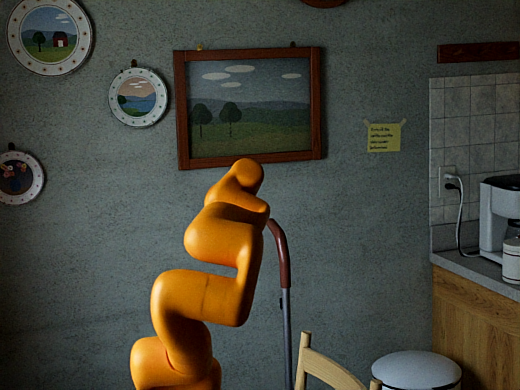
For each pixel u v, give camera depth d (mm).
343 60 2683
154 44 2465
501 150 2945
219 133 2576
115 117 2440
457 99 2846
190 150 2553
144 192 2535
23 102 2366
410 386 2533
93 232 2502
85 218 2487
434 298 2945
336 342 2862
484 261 2765
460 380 2628
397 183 2833
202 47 2516
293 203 2713
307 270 2774
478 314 2679
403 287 2916
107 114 2454
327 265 2797
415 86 2790
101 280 2537
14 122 2367
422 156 2848
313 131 2664
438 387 2525
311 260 2773
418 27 2755
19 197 2395
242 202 1663
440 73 2814
